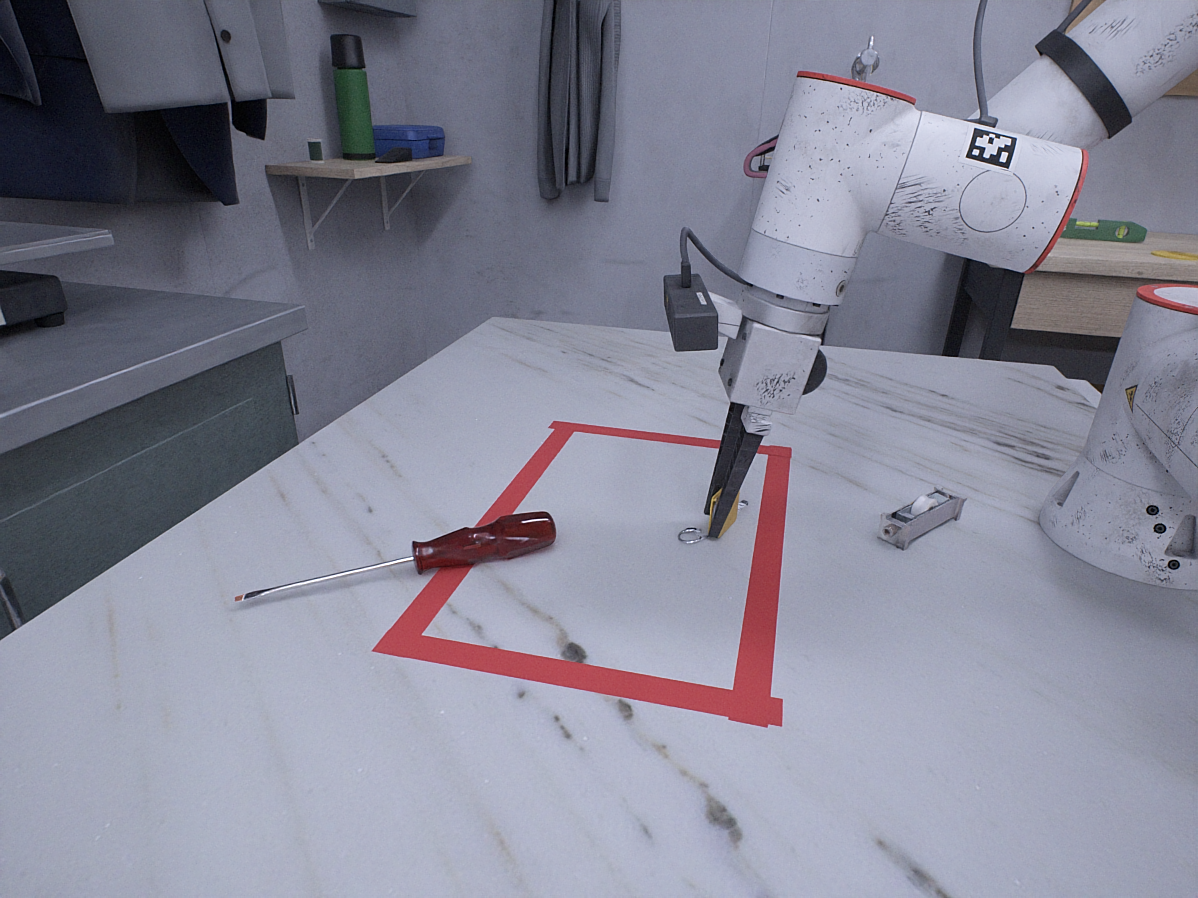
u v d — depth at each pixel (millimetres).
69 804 377
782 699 458
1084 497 616
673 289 554
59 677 459
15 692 446
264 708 440
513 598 545
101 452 665
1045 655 503
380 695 452
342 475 717
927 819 383
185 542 602
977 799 395
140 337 728
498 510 663
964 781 405
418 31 1989
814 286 504
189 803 379
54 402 583
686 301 520
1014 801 394
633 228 2061
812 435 839
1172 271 1354
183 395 747
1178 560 572
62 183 1049
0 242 713
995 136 454
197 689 453
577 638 506
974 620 536
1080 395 988
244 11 1136
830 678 477
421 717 437
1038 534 651
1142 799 398
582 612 532
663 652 495
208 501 795
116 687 452
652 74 1886
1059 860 363
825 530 647
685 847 364
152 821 369
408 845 361
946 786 402
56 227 787
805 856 362
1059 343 1904
